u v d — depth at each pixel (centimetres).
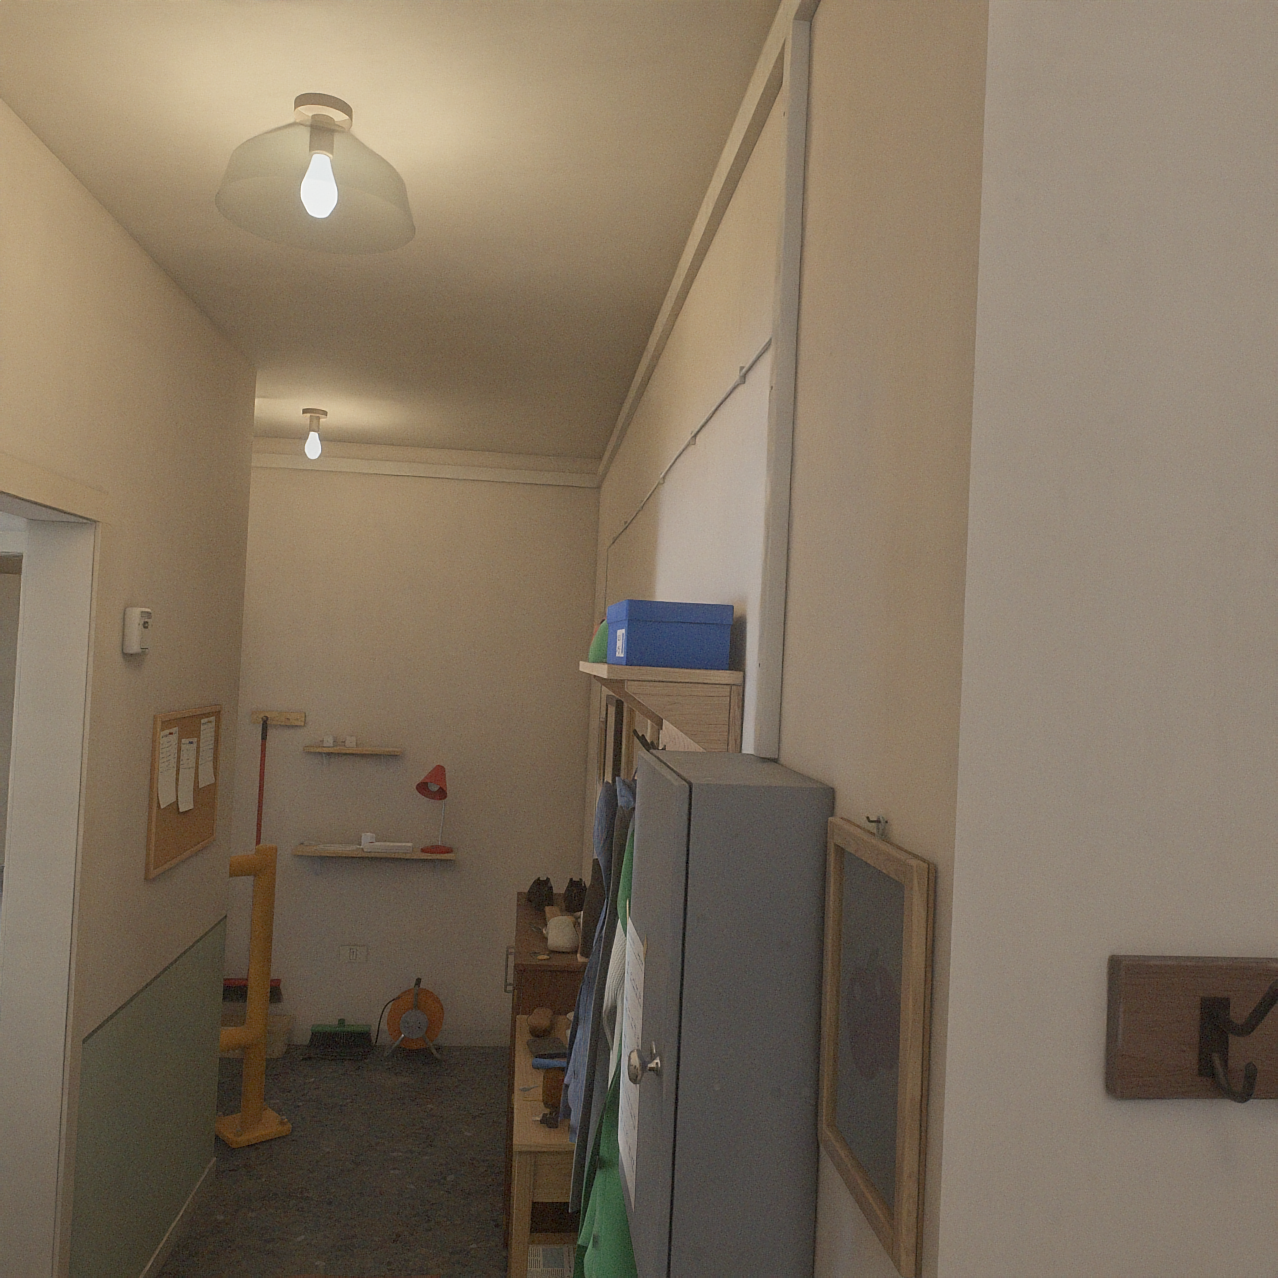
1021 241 81.1
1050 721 80.7
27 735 245.4
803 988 109.9
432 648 515.9
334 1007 508.3
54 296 221.6
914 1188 82.1
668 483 260.5
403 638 514.6
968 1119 79.5
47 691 246.0
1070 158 81.6
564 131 198.6
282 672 508.4
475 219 241.0
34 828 245.3
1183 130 82.6
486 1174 388.3
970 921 79.8
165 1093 320.0
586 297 289.9
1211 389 82.5
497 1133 421.9
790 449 136.3
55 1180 244.5
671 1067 108.6
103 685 257.5
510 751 519.0
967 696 80.1
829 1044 103.8
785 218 136.7
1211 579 82.3
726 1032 109.0
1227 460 82.6
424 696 515.2
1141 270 82.1
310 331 333.5
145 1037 299.8
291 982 506.5
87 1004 257.4
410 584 515.4
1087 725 81.0
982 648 80.3
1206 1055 79.2
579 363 355.5
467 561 518.4
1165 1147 81.1
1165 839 81.5
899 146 100.4
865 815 100.7
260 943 411.9
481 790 517.2
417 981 501.1
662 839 117.5
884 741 96.4
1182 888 81.6
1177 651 81.9
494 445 503.3
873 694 100.1
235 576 368.5
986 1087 79.7
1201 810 81.9
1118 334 81.8
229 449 353.7
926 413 90.0
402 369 373.8
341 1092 453.6
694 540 214.5
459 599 517.7
